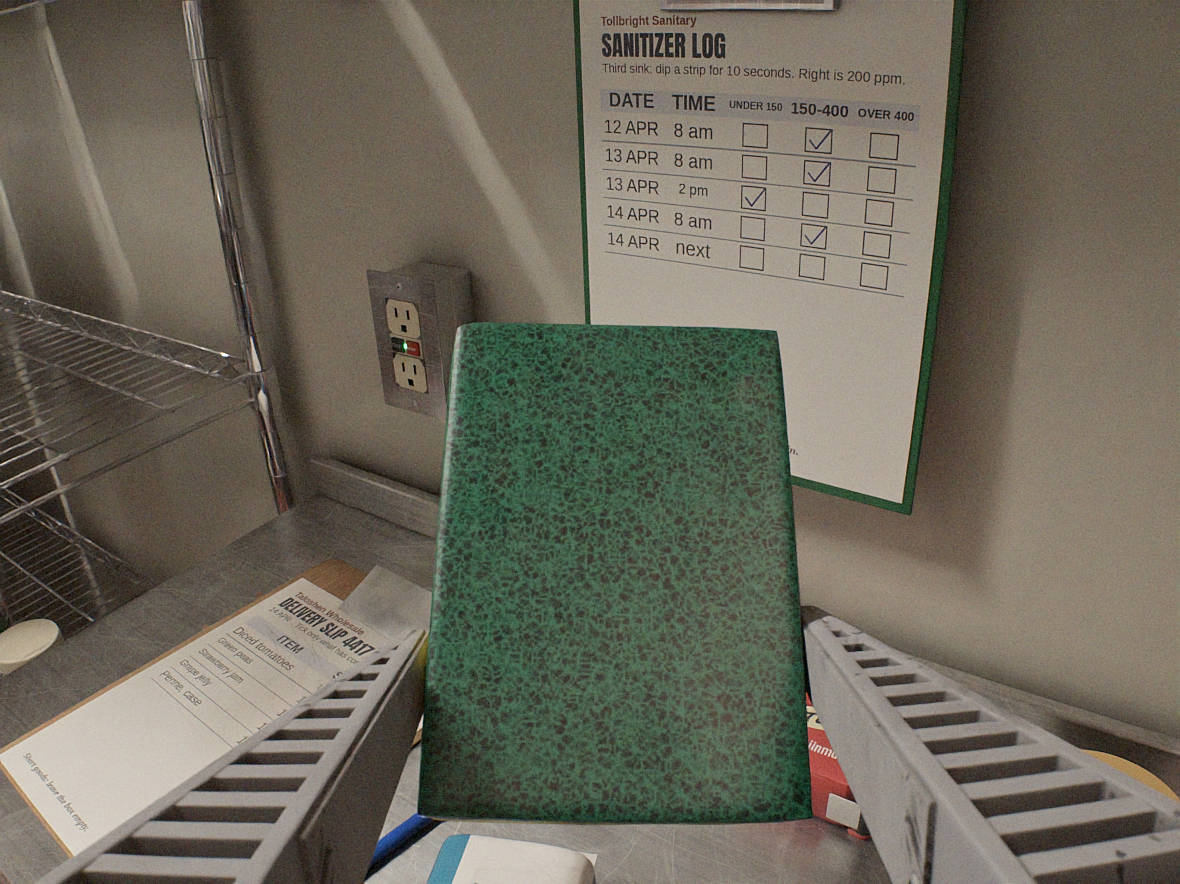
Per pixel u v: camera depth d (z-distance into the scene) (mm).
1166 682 509
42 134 1010
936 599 582
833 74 447
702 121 499
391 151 698
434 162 677
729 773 156
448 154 666
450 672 163
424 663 175
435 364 691
